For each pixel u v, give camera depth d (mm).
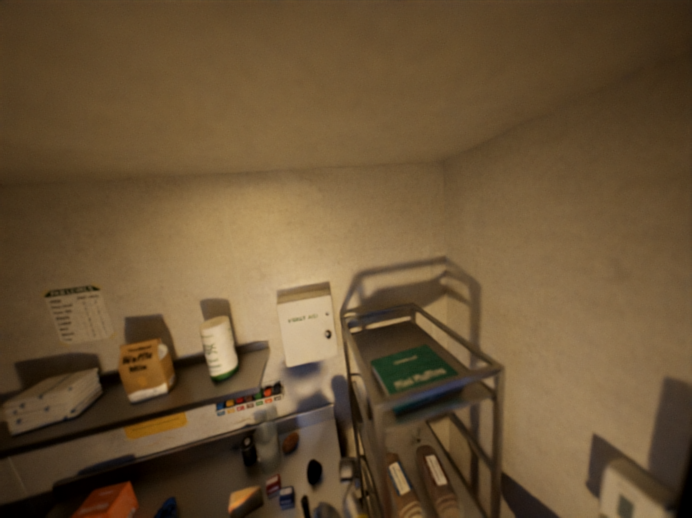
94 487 1043
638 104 517
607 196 591
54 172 747
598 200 610
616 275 595
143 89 393
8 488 986
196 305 1047
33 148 564
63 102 404
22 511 1014
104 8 253
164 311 1019
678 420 524
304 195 1082
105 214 910
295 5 274
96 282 940
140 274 973
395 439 1181
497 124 753
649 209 523
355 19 302
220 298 1067
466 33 347
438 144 905
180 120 508
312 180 1080
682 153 468
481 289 1080
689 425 509
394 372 798
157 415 801
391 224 1214
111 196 905
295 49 341
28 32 271
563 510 829
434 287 1346
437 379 742
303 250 1124
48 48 295
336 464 1045
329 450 1113
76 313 940
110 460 1068
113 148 615
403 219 1226
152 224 954
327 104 509
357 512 673
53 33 275
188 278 1021
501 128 797
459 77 461
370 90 472
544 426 857
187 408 822
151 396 864
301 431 1233
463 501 901
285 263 1113
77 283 925
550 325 783
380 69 409
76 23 266
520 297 881
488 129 792
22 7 243
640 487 559
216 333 893
